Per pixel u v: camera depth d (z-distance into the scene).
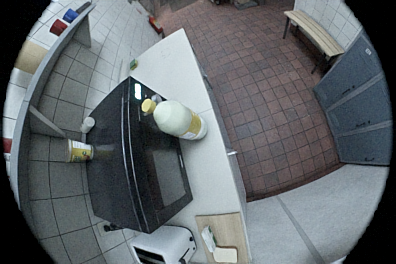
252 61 1.385
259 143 1.210
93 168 0.347
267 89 1.261
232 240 0.361
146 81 0.732
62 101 0.353
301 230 0.365
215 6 1.896
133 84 0.347
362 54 0.244
